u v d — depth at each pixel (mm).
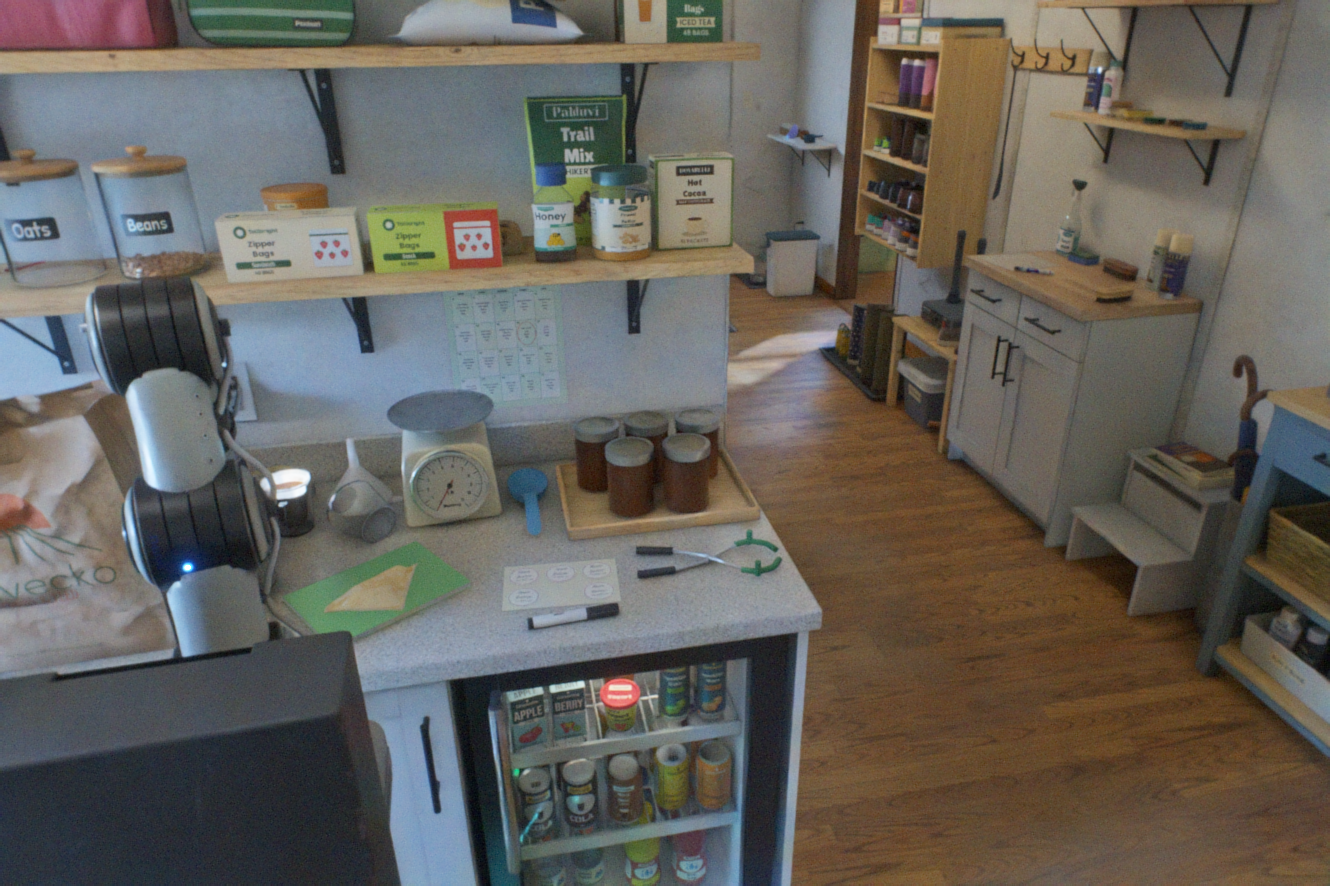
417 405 1591
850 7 5312
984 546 3186
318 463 1699
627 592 1380
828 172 5876
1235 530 2552
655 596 1370
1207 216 2828
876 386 4424
